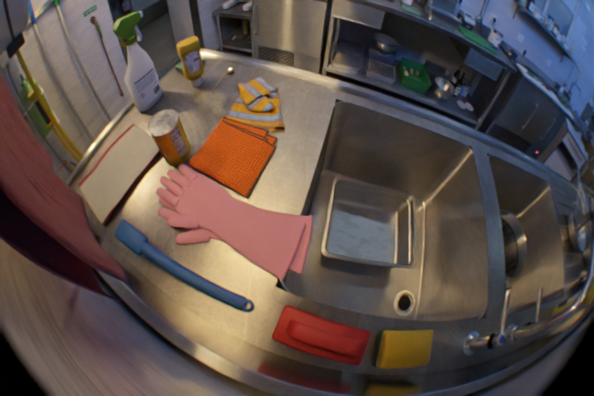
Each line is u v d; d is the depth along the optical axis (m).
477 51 1.328
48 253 0.059
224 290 0.296
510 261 0.507
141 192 0.409
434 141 0.611
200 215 0.384
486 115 1.649
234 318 0.280
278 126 0.561
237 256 0.354
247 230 0.378
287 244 0.369
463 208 0.515
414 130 0.617
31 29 0.429
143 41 2.864
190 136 0.525
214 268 0.334
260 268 0.344
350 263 0.643
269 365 0.176
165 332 0.150
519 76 1.238
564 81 1.200
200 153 0.478
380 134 0.676
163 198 0.395
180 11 2.031
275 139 0.532
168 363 0.111
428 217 0.721
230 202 0.413
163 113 0.431
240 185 0.436
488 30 1.600
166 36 2.928
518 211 0.606
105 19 0.971
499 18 1.462
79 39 0.819
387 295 0.564
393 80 1.928
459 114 1.792
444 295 0.428
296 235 0.382
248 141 0.512
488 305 0.251
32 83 0.308
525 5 1.075
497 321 0.215
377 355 0.233
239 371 0.137
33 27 0.440
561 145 1.059
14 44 0.182
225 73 0.686
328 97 0.652
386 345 0.228
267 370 0.155
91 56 0.957
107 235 0.326
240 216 0.395
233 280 0.324
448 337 0.232
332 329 0.250
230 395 0.107
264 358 0.199
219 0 2.166
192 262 0.334
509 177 0.552
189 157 0.484
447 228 0.565
